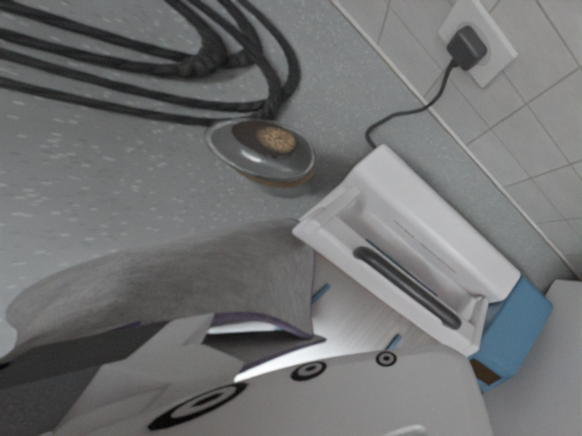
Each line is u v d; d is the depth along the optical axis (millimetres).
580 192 474
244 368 191
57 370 118
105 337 126
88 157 350
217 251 210
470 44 335
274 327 329
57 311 152
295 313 257
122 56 367
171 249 208
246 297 189
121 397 117
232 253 213
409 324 410
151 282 165
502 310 441
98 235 346
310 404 101
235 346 213
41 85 352
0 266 337
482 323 403
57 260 342
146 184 356
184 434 96
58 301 161
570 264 682
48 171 345
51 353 122
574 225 554
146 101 365
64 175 346
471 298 470
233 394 101
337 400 103
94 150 352
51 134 348
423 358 132
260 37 406
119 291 157
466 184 552
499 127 463
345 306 366
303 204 405
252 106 385
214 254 205
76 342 125
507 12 317
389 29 431
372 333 382
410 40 425
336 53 444
